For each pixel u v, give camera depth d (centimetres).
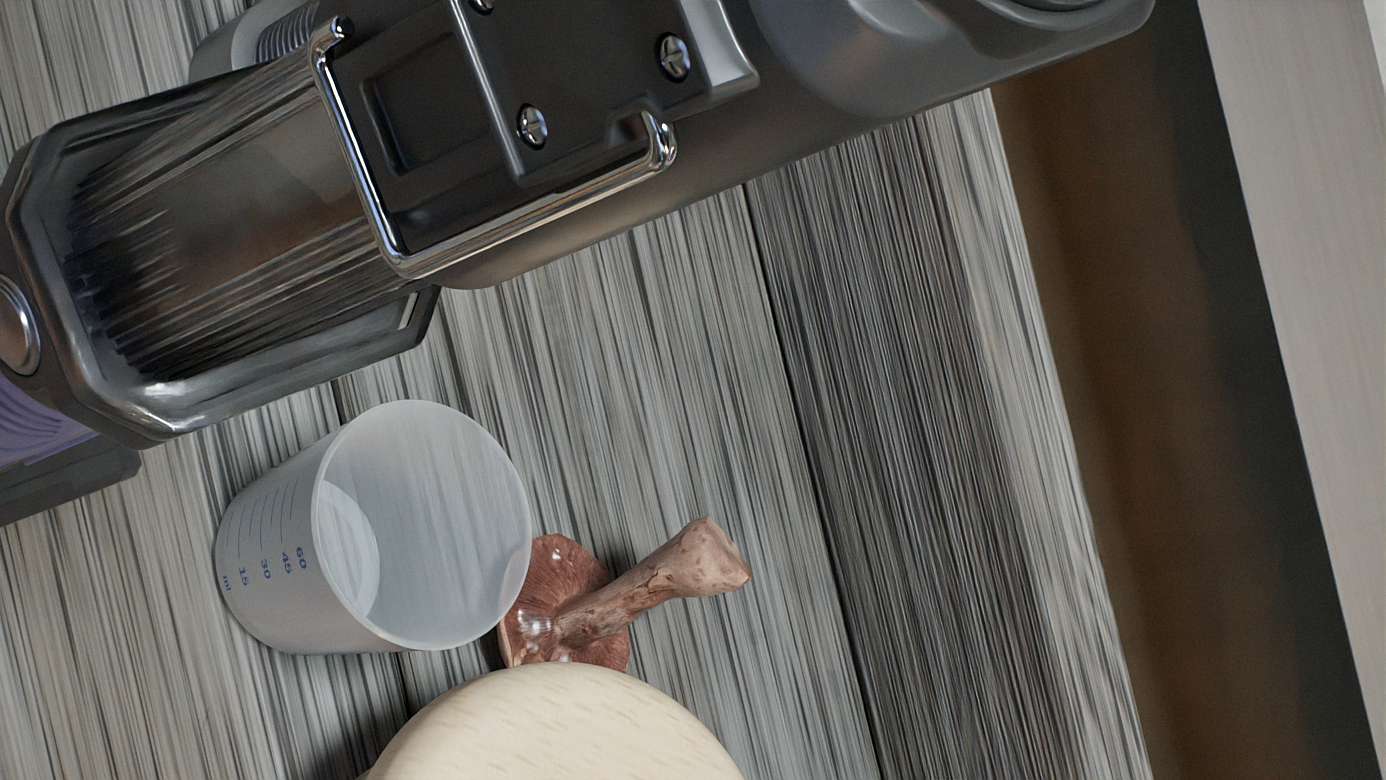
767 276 70.5
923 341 66.4
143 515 61.0
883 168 66.5
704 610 68.3
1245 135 63.1
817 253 68.8
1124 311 70.2
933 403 66.5
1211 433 68.8
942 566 67.2
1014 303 65.4
